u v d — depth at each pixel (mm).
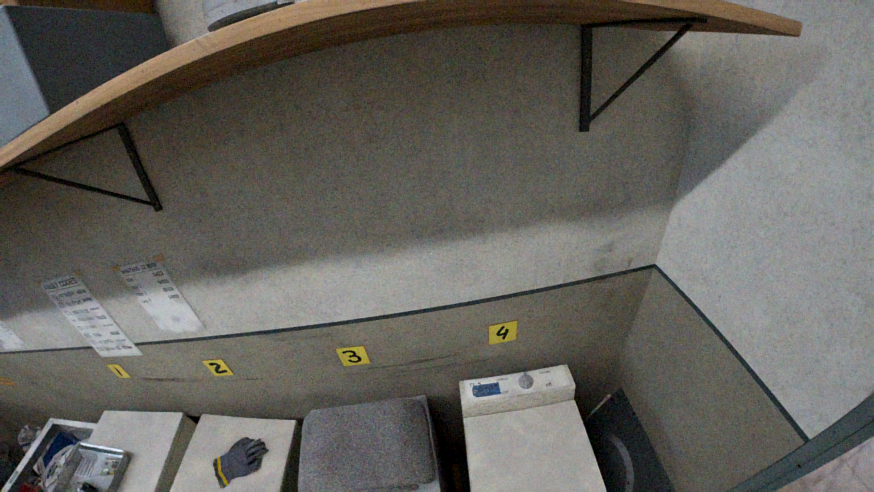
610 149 687
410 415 964
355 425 929
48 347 902
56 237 635
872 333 270
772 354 483
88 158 540
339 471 795
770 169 452
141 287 771
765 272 501
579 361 1183
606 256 879
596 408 1336
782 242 450
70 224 623
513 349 1075
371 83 569
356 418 949
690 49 543
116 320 843
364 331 950
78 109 233
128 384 1065
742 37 424
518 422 931
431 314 934
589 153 691
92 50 273
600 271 910
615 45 546
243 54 307
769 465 454
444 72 570
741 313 578
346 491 747
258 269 786
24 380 1052
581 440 836
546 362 1152
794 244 421
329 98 576
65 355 937
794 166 395
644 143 682
